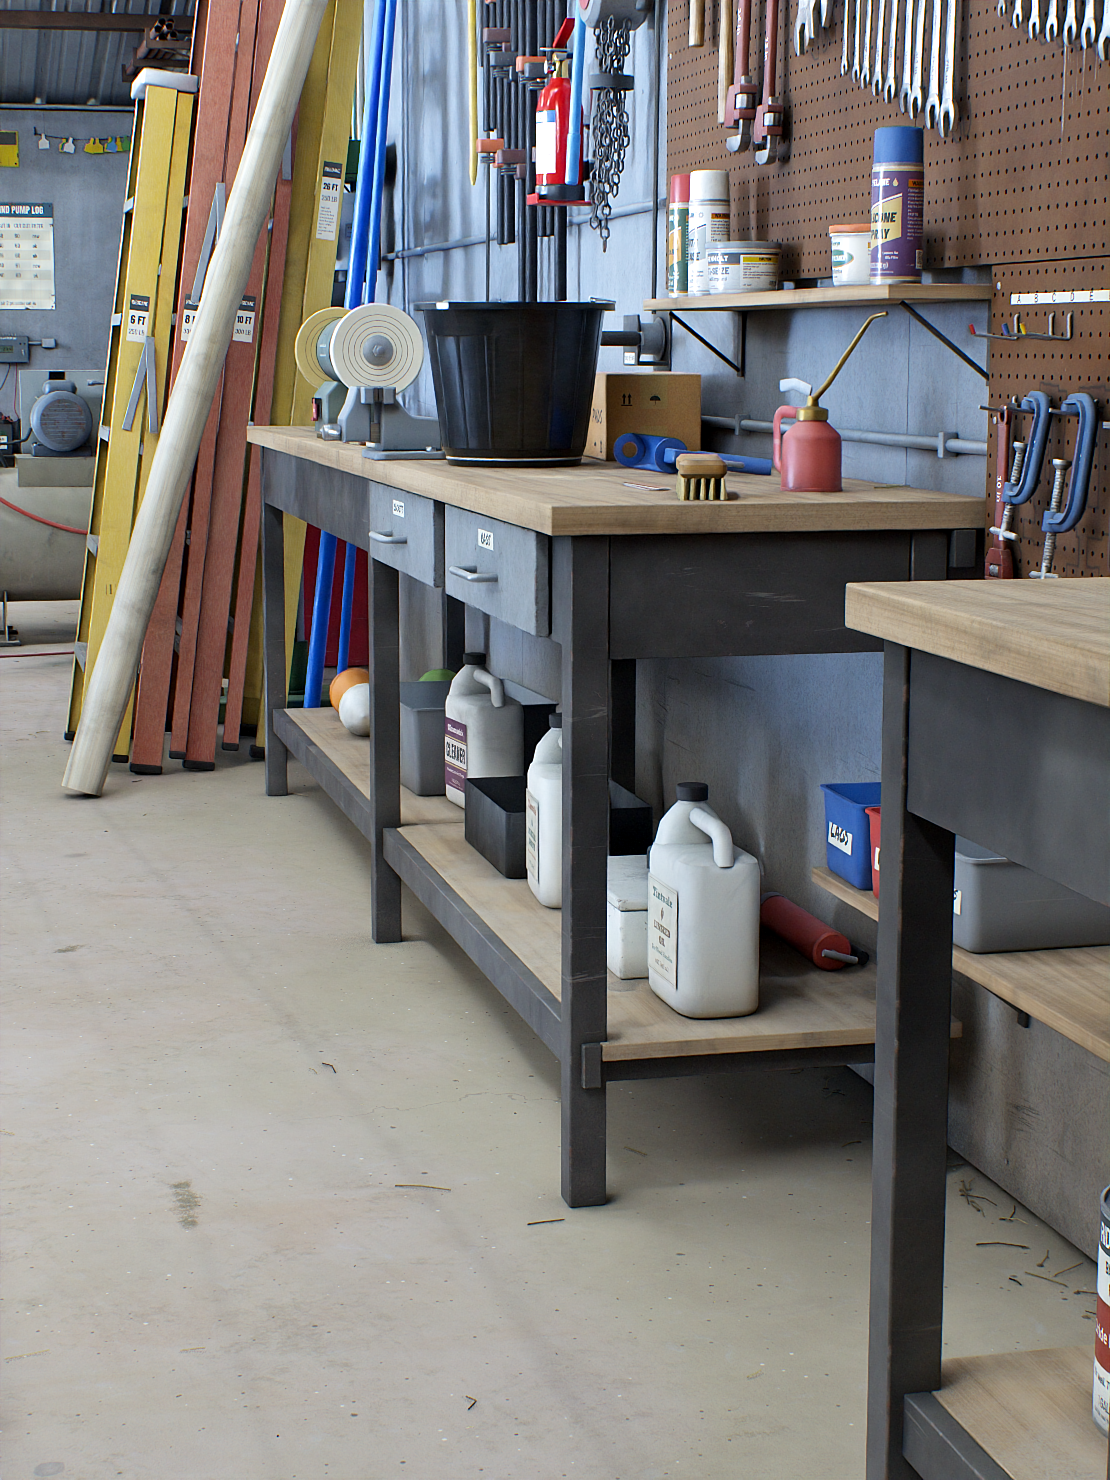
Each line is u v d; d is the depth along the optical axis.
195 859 5.500
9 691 8.165
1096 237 2.898
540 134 5.124
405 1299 2.964
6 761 6.791
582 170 5.148
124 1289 2.994
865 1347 2.824
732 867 3.334
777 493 3.378
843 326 3.790
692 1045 3.268
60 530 9.359
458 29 6.456
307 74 6.577
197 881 5.274
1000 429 3.133
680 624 3.196
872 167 3.580
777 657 4.147
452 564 3.790
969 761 1.945
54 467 9.400
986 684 1.908
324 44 6.576
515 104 5.657
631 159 4.905
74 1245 3.140
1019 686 1.849
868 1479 2.211
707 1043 3.272
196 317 6.278
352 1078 3.858
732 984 3.356
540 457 4.067
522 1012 3.579
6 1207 3.278
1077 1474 2.008
